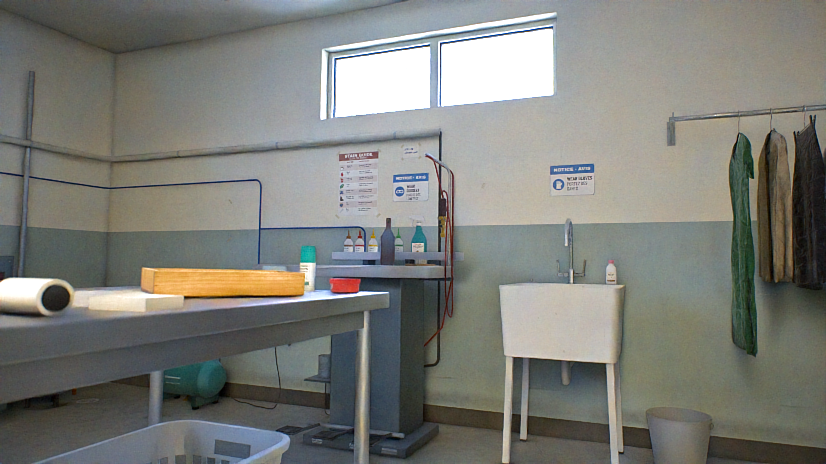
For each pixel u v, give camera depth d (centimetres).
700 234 297.3
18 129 398.5
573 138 325.3
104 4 381.2
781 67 288.1
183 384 372.9
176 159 439.4
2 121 388.7
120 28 419.9
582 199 321.3
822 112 280.1
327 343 378.3
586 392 314.0
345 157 381.9
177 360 87.3
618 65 318.4
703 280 295.5
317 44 396.3
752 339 241.2
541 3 337.4
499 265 337.2
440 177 347.8
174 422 155.9
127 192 457.1
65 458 128.2
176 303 86.7
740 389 286.1
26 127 399.8
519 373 328.7
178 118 441.2
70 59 435.2
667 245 303.0
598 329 257.6
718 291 292.5
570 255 315.4
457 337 344.3
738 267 273.5
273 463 136.4
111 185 464.5
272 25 411.7
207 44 434.7
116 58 471.5
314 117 393.4
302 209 392.5
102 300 84.1
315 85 394.8
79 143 441.1
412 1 370.1
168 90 447.1
